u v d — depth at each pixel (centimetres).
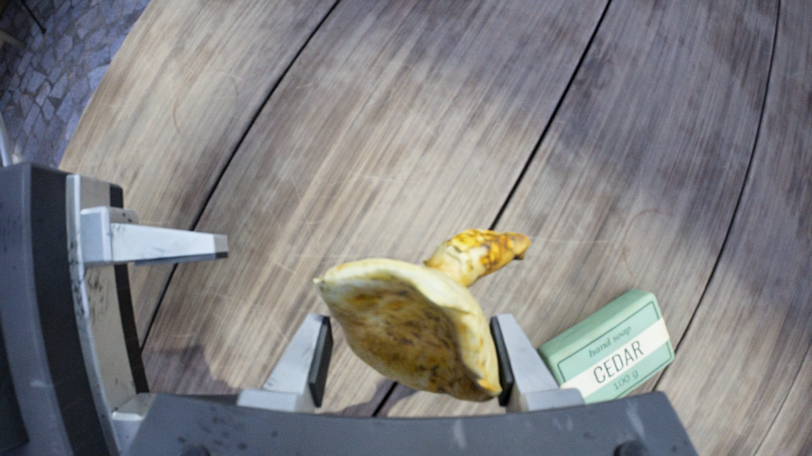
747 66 22.9
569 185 22.8
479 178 22.9
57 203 8.0
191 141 23.5
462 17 23.5
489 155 23.0
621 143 22.8
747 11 23.1
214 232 23.2
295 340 10.5
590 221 22.6
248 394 8.2
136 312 23.0
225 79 23.7
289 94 23.5
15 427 5.9
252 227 23.1
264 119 23.4
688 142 22.7
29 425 6.3
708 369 21.8
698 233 22.4
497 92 23.1
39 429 6.3
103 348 8.9
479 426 6.0
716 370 21.8
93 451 7.5
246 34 23.8
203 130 23.5
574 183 22.8
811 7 23.0
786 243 22.0
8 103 108.5
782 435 21.1
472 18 23.4
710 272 22.2
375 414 22.9
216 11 24.0
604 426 5.7
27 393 6.3
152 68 24.0
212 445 5.3
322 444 5.6
